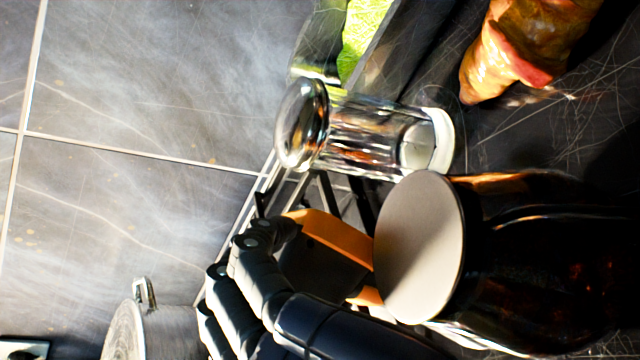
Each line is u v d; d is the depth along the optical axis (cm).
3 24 63.0
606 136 37.3
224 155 81.6
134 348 73.4
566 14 38.0
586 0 37.4
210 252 95.0
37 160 76.0
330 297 36.3
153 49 68.5
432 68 55.3
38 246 86.5
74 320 100.0
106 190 81.7
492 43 40.8
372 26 62.3
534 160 42.3
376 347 19.0
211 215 89.2
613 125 37.0
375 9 62.2
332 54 69.2
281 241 26.5
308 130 45.1
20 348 100.9
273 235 25.7
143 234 89.1
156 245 91.3
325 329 19.7
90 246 88.6
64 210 82.7
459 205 29.2
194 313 80.5
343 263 37.0
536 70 39.1
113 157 78.1
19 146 74.0
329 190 63.3
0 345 99.3
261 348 21.2
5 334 99.0
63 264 90.1
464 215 28.9
